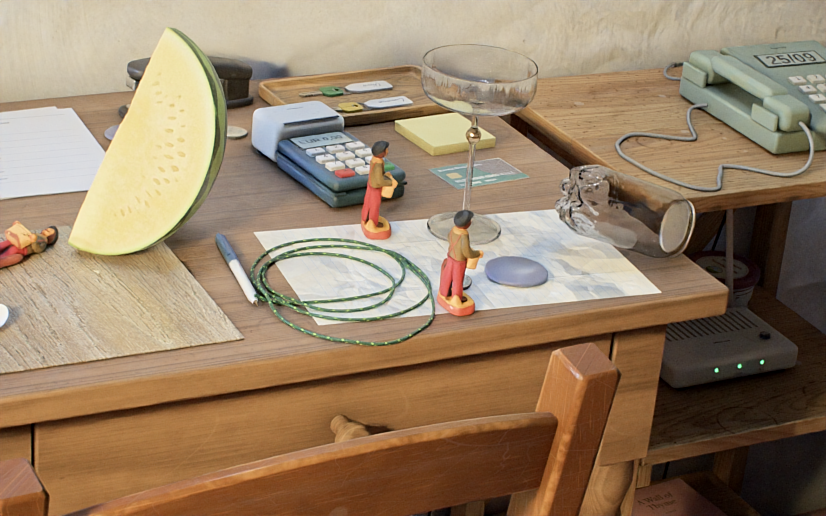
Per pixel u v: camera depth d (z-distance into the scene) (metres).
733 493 2.691
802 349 2.428
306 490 1.197
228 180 1.909
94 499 1.613
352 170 1.868
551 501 1.339
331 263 1.757
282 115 1.956
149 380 1.545
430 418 1.736
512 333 1.688
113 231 1.710
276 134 1.936
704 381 2.306
